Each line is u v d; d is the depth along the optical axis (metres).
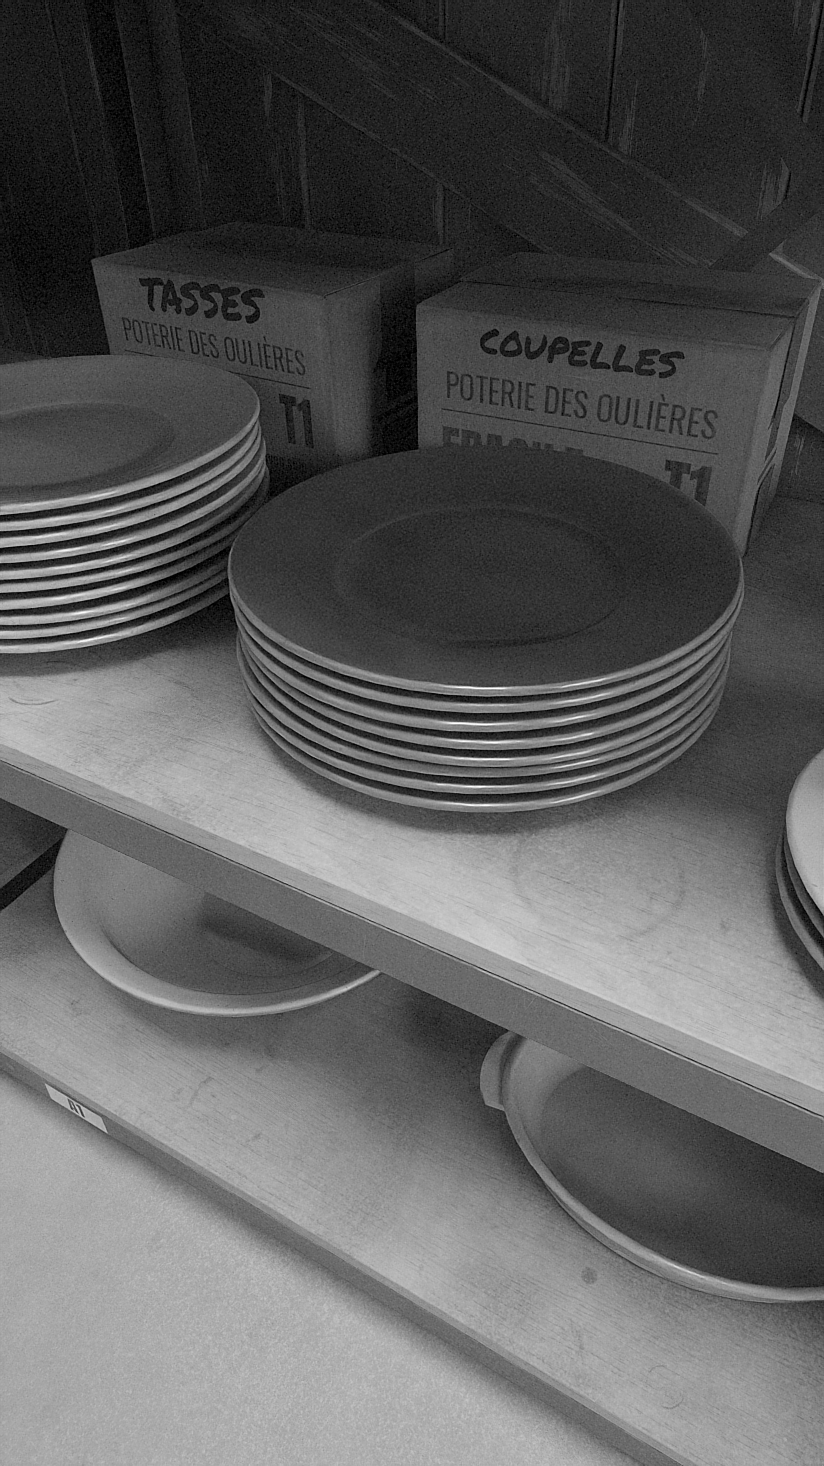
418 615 0.506
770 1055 0.385
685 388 0.604
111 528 0.556
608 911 0.446
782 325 0.604
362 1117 0.817
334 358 0.710
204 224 0.933
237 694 0.588
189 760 0.538
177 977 0.873
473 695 0.424
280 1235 0.781
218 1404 0.772
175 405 0.694
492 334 0.642
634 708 0.461
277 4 0.898
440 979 0.461
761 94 0.659
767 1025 0.396
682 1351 0.674
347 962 0.897
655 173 0.834
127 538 0.565
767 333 0.589
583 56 0.816
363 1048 0.870
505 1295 0.705
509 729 0.435
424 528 0.587
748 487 0.637
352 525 0.582
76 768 0.534
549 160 0.856
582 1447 0.746
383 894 0.457
